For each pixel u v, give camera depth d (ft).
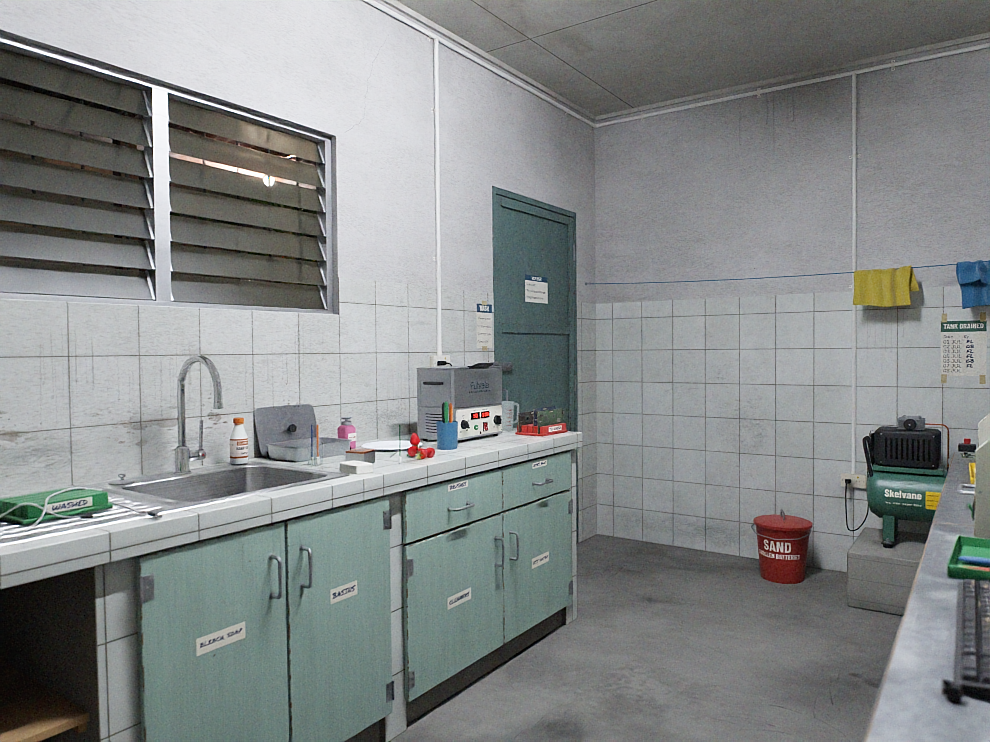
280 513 5.888
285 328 8.384
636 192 14.393
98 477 6.622
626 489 14.689
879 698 2.647
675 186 13.920
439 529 7.639
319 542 6.268
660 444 14.236
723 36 11.039
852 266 12.100
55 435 6.311
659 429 14.240
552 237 13.599
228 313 7.753
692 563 12.968
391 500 7.126
